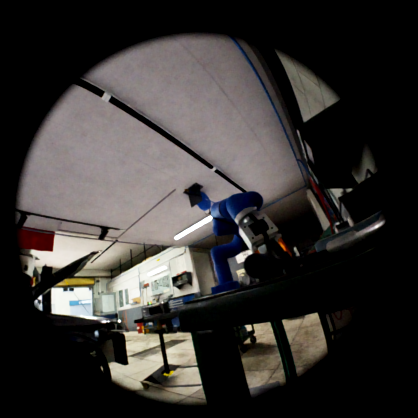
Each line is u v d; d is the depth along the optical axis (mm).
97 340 1292
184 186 2645
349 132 582
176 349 2839
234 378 180
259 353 1804
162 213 3247
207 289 5815
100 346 1278
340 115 471
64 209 2400
